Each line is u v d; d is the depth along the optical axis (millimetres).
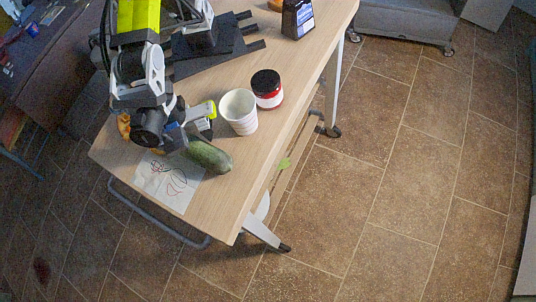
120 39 331
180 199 560
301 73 701
